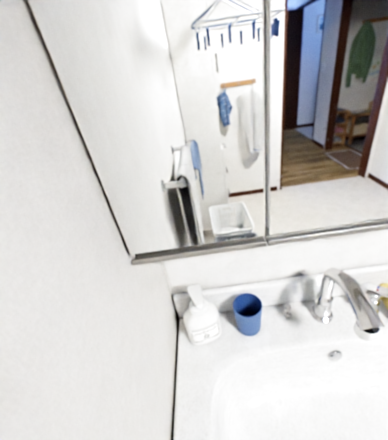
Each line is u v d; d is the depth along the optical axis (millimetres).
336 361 596
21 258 177
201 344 594
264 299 649
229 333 615
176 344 630
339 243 589
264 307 665
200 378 535
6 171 175
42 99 228
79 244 254
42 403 177
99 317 273
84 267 257
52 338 196
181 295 629
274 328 610
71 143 267
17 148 189
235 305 602
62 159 246
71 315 224
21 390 161
